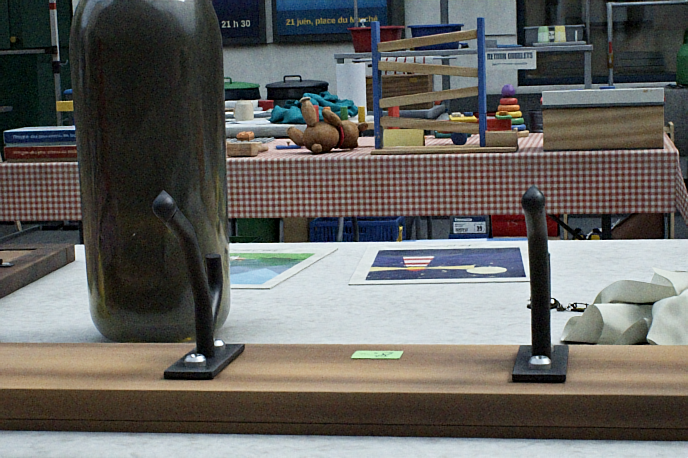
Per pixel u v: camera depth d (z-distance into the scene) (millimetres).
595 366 594
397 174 3541
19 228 8185
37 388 590
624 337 699
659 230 6382
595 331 710
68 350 663
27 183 3720
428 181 3530
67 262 1063
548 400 552
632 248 1047
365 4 10532
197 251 599
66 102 4087
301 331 782
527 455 533
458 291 891
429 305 847
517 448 543
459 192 3518
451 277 938
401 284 923
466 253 1043
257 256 1064
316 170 3577
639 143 3470
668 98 7799
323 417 569
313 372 601
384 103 3599
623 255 1015
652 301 710
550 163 3471
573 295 863
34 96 8203
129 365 627
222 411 577
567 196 3475
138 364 628
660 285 702
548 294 588
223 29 10750
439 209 3534
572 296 860
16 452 563
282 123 5659
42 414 591
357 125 3863
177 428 581
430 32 8093
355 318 814
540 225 554
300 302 871
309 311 841
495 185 3501
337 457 540
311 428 571
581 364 598
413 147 3639
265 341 758
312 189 3584
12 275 943
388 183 3548
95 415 587
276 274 976
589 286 893
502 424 557
